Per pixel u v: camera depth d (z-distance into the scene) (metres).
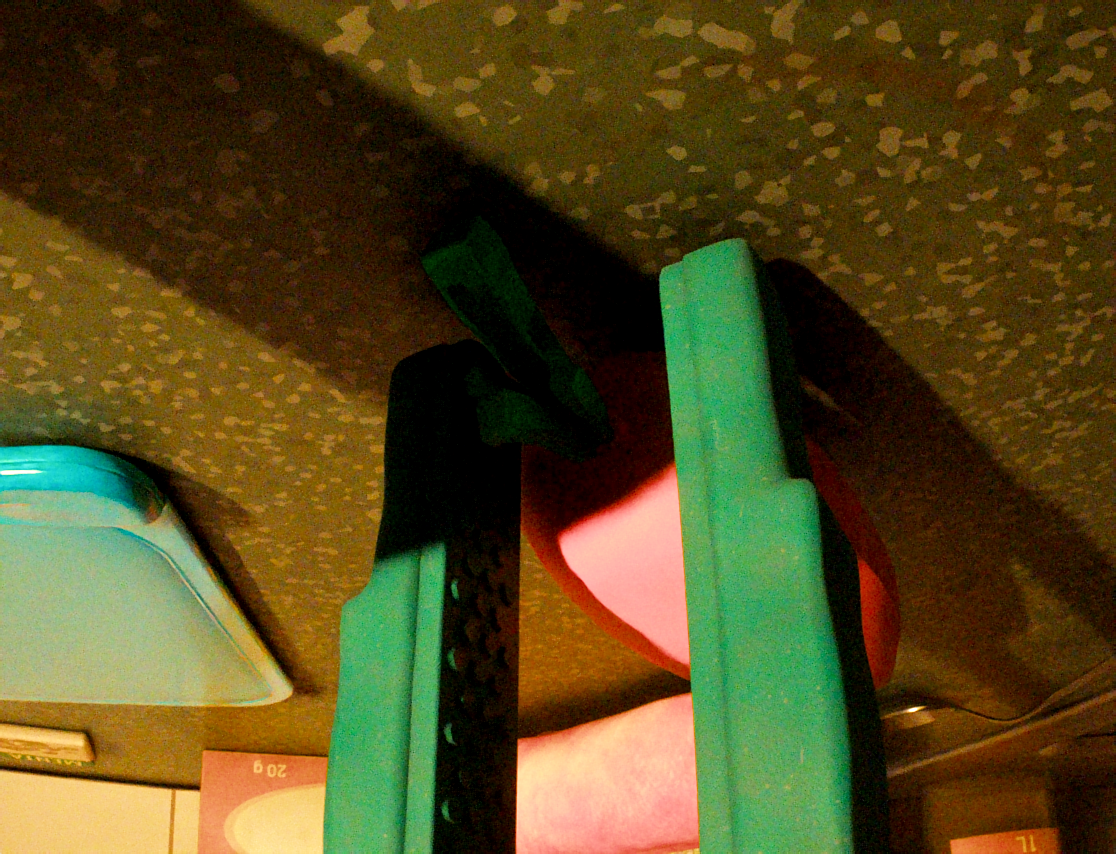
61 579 0.223
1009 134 0.110
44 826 0.486
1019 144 0.111
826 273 0.136
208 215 0.124
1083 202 0.120
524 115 0.110
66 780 0.499
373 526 0.211
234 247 0.130
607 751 0.321
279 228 0.127
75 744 0.399
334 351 0.153
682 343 0.116
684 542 0.104
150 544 0.208
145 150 0.113
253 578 0.238
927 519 0.212
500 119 0.111
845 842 0.081
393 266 0.135
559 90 0.107
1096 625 0.291
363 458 0.184
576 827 0.324
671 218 0.126
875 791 0.091
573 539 0.136
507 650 0.125
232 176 0.118
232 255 0.132
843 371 0.159
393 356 0.154
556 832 0.330
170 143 0.112
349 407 0.168
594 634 0.278
